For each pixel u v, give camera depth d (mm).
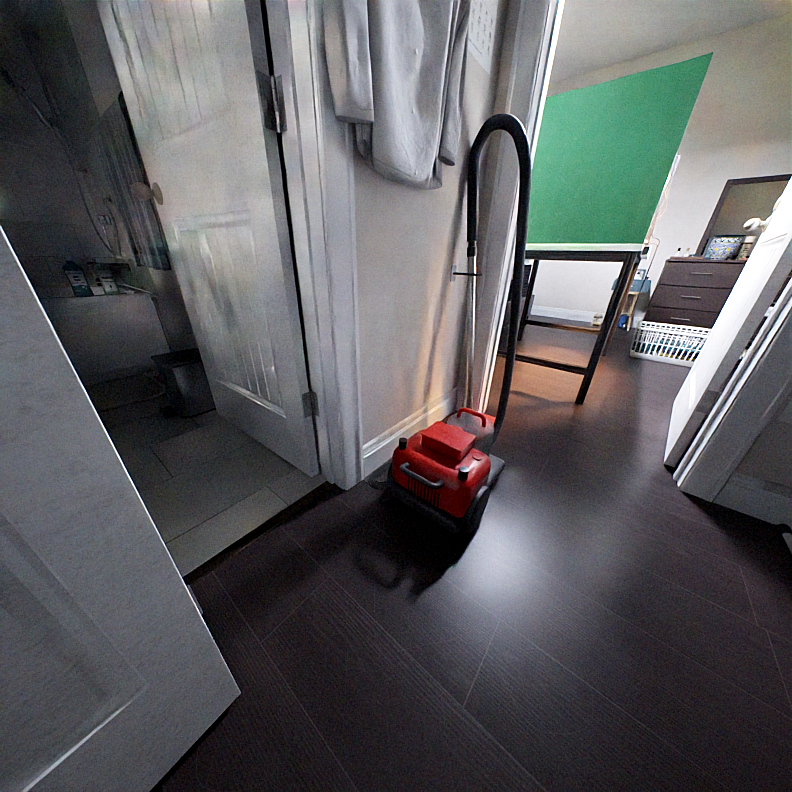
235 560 776
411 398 1204
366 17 525
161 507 930
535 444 1308
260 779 454
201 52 654
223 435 1305
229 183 746
